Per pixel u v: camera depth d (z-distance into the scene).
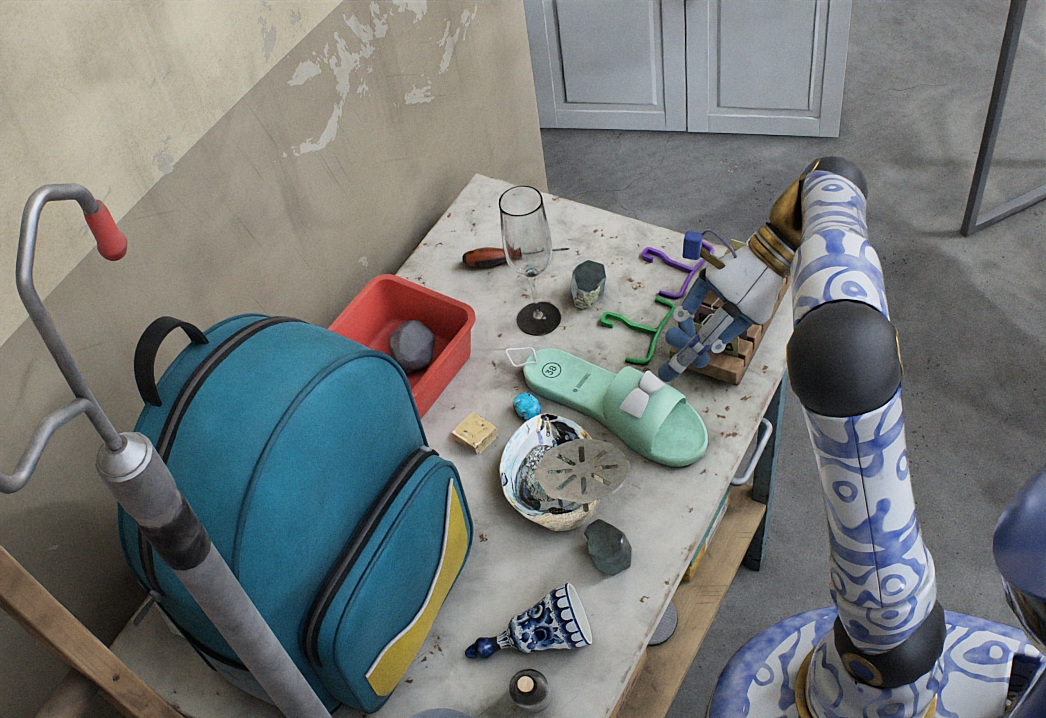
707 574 1.808
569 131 2.906
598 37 2.672
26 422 1.095
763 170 2.743
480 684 1.184
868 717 1.097
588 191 2.755
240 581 0.930
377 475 1.074
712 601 1.776
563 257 1.570
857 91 2.906
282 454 0.930
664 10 2.583
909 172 2.693
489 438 1.377
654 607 1.221
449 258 1.591
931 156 2.722
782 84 2.694
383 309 1.502
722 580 1.798
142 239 1.171
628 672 1.178
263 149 1.307
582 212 1.623
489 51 1.712
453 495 1.149
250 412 0.936
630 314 1.492
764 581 2.048
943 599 1.980
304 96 1.344
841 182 1.102
